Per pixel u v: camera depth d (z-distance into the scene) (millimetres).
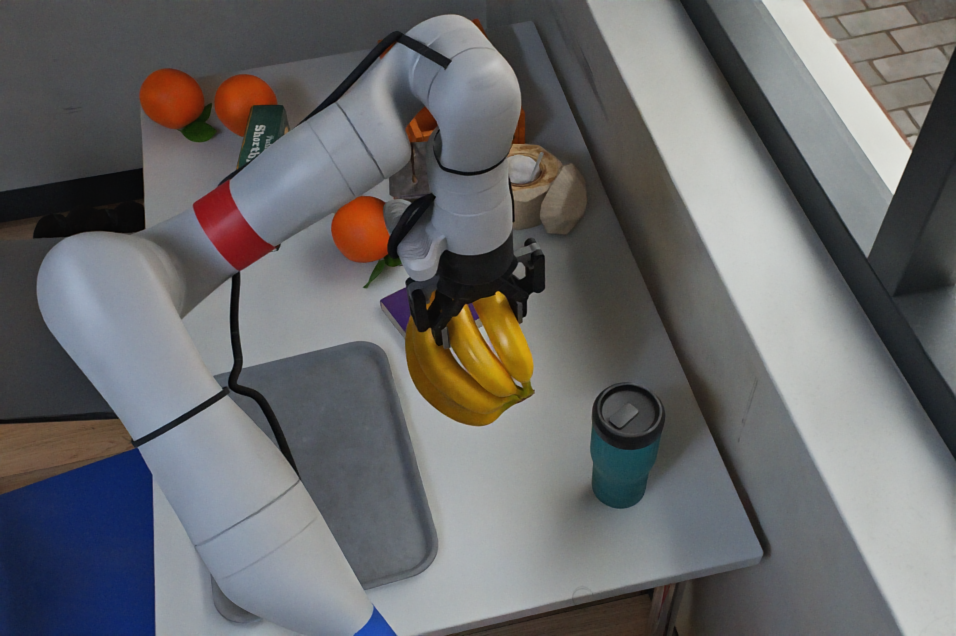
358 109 759
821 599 1127
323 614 757
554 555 1224
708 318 1301
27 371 1780
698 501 1259
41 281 730
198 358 747
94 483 1628
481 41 770
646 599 1948
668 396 1356
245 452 750
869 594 1005
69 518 1598
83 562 1556
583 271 1498
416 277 888
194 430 738
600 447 1159
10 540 1577
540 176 1500
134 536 1574
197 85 1685
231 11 2324
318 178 758
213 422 743
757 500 1260
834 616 1102
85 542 1576
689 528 1238
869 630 1023
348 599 766
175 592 1219
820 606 1134
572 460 1303
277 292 1500
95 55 2339
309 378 1398
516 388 1061
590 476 1287
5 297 1887
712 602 1549
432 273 890
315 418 1357
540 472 1294
